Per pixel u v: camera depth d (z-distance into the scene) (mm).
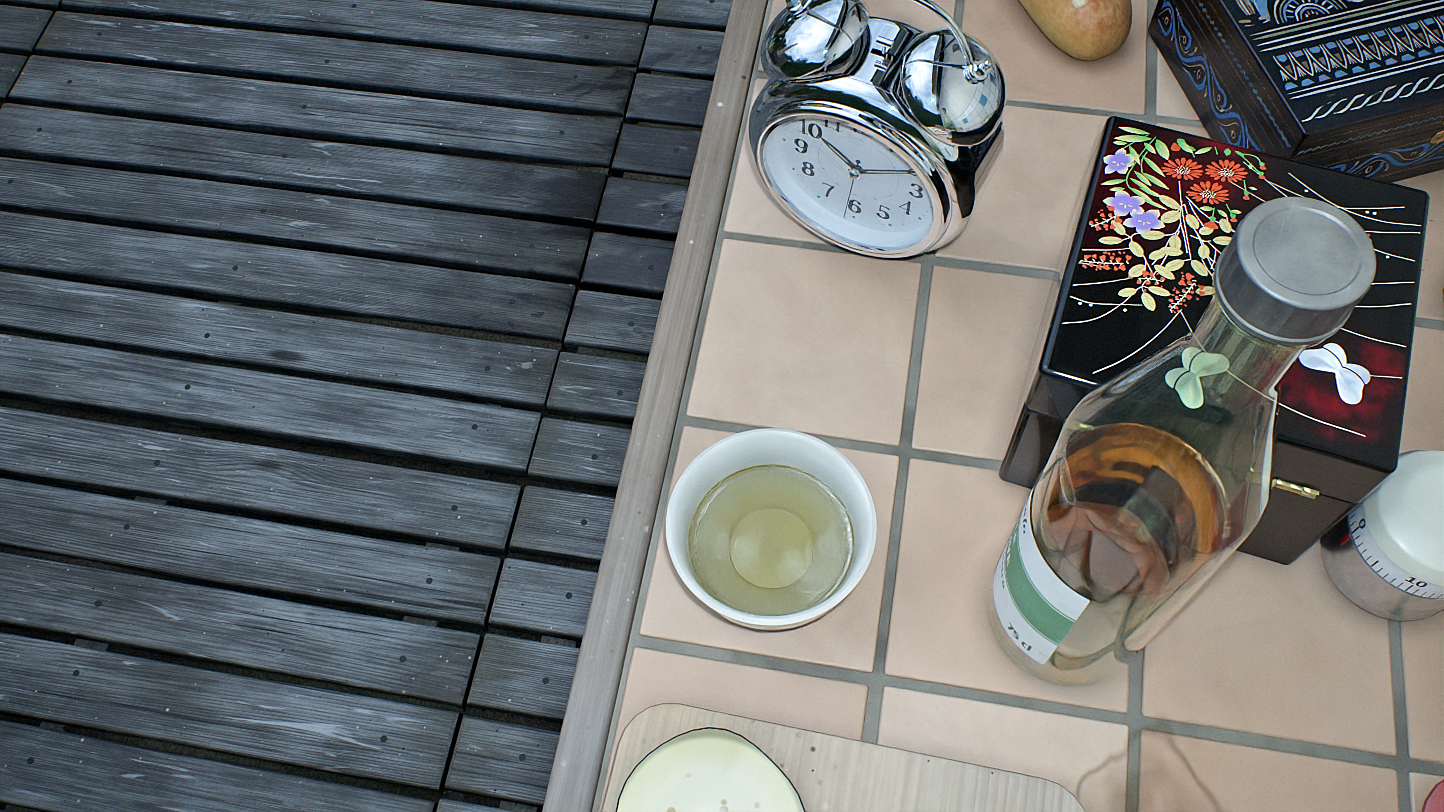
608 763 536
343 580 1533
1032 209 658
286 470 1607
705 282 648
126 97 1915
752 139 599
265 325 1712
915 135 538
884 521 581
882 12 728
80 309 1737
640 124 1857
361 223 1785
